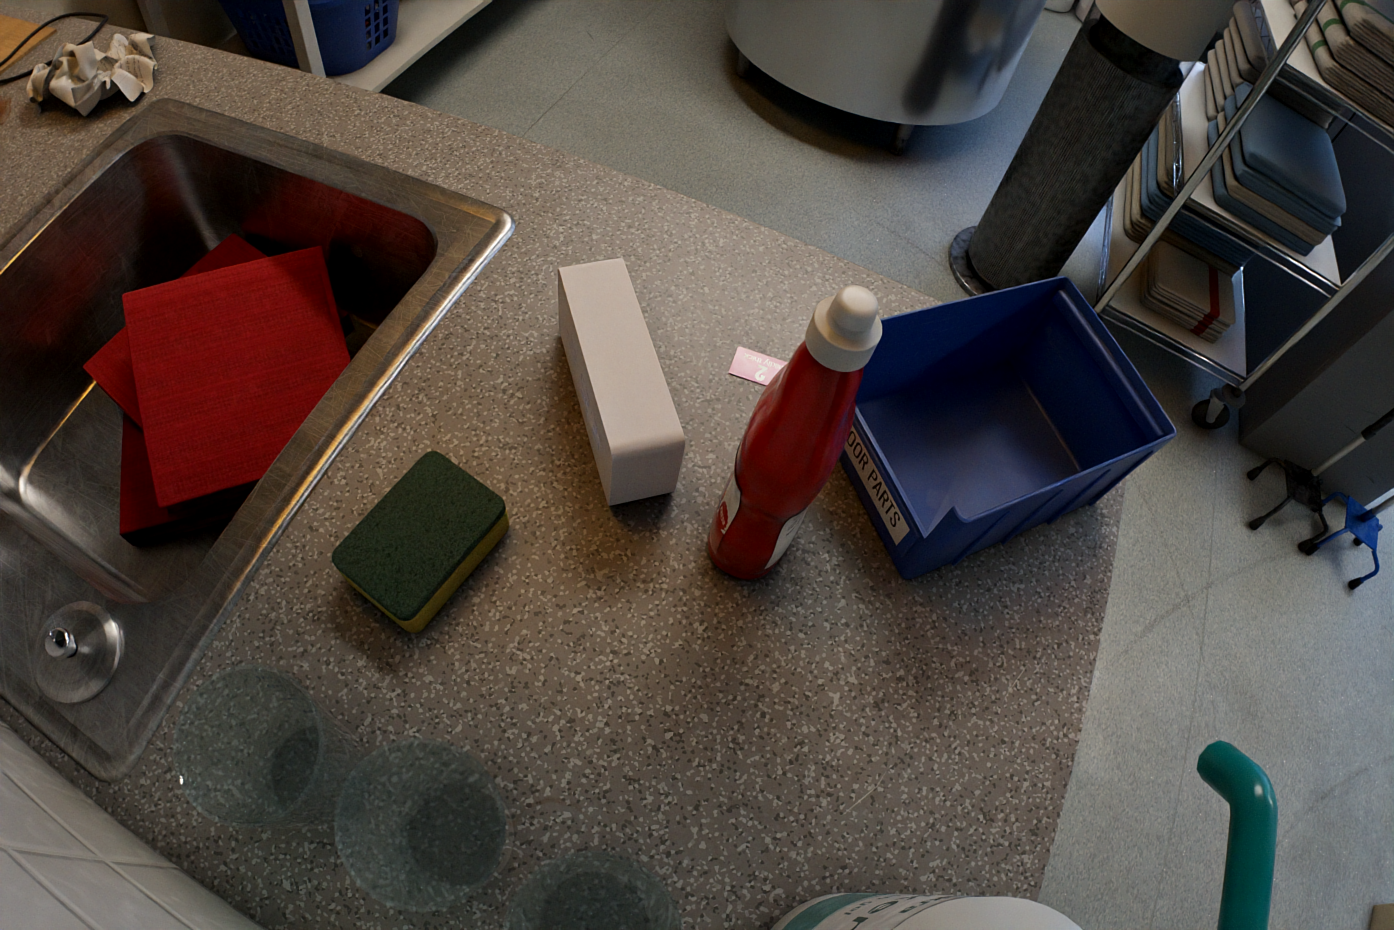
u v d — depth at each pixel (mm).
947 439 554
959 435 557
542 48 2197
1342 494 1626
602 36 2257
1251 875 145
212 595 442
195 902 329
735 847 415
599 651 460
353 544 439
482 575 474
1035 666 484
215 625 433
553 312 573
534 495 503
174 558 619
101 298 665
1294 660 1513
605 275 504
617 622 470
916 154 2139
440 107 2020
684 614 477
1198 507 1676
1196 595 1563
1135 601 1540
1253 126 1282
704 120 2095
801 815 427
